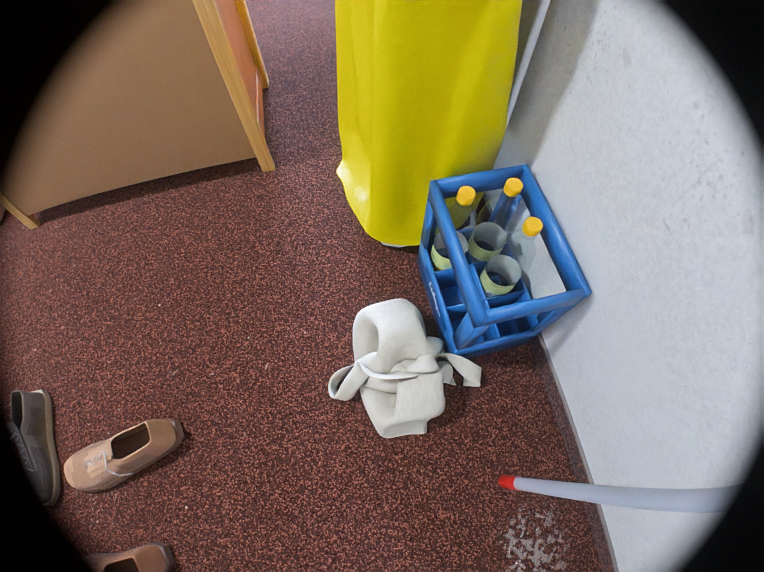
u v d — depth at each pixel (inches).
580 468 26.33
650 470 18.77
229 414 29.37
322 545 25.48
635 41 14.12
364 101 27.56
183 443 28.33
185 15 23.18
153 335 32.12
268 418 29.28
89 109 27.33
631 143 16.30
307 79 46.73
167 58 25.78
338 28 25.74
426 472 27.66
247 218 37.37
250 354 31.48
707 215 13.05
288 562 24.93
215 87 29.37
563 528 25.77
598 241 20.53
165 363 31.07
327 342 31.94
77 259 35.51
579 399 25.66
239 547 25.26
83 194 35.69
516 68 24.81
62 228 37.24
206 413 29.37
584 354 24.13
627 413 20.39
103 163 33.00
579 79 18.72
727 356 13.10
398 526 26.07
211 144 34.83
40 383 29.97
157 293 33.87
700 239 13.64
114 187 36.22
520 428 28.96
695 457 15.29
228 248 35.89
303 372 30.85
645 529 19.41
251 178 39.59
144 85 27.22
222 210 37.82
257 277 34.56
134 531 25.31
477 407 29.68
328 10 54.57
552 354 28.64
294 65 48.13
